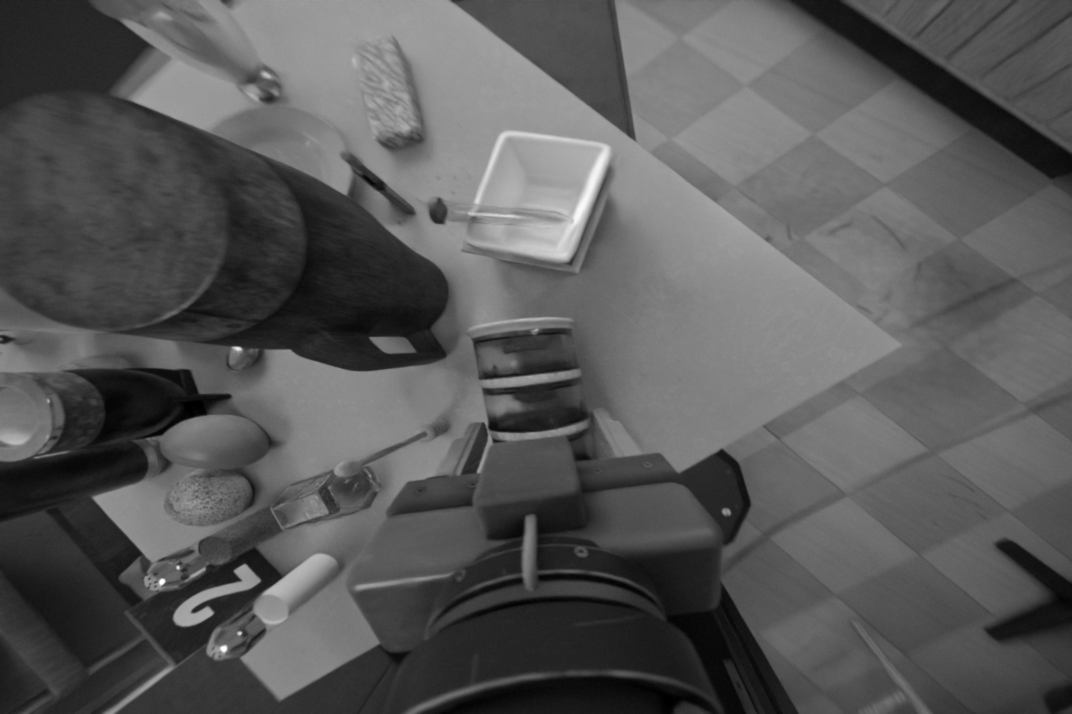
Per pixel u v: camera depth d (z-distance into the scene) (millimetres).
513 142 216
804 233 913
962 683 885
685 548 82
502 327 182
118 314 105
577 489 84
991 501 868
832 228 904
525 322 181
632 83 965
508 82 261
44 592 946
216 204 97
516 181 233
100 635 952
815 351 236
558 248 234
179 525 309
